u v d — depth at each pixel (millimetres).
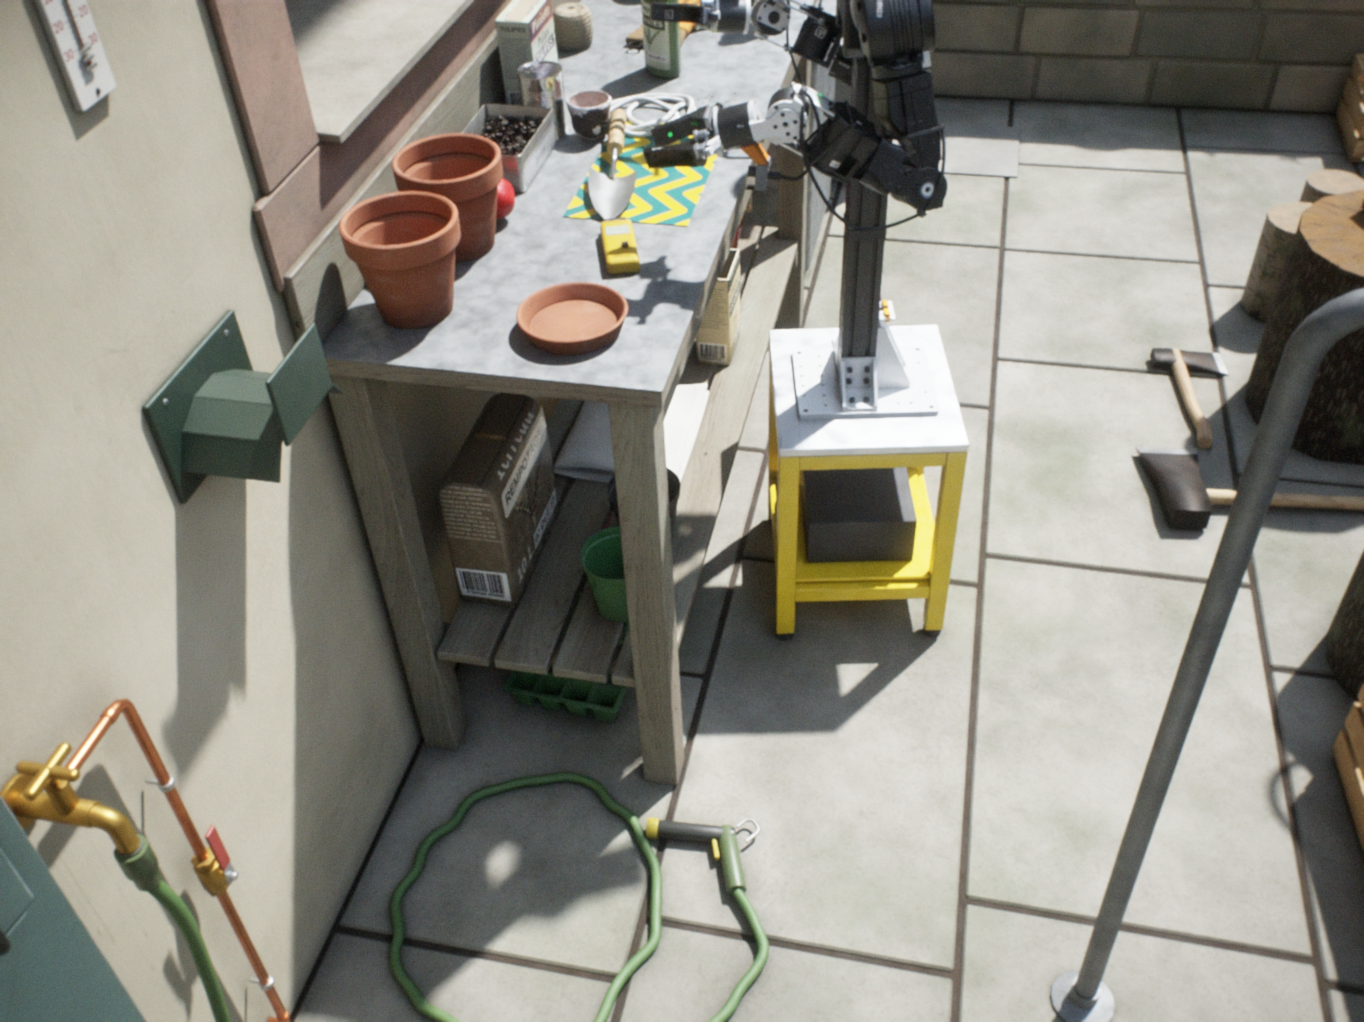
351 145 1750
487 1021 1886
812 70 3013
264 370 1614
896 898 2011
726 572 2582
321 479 1798
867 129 1697
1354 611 2243
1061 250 3484
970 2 4042
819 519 2317
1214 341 3140
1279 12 3876
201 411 1446
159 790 1495
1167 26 3963
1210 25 3935
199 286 1456
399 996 1920
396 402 2017
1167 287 3322
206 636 1554
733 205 1958
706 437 2497
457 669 2415
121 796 1423
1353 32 3865
